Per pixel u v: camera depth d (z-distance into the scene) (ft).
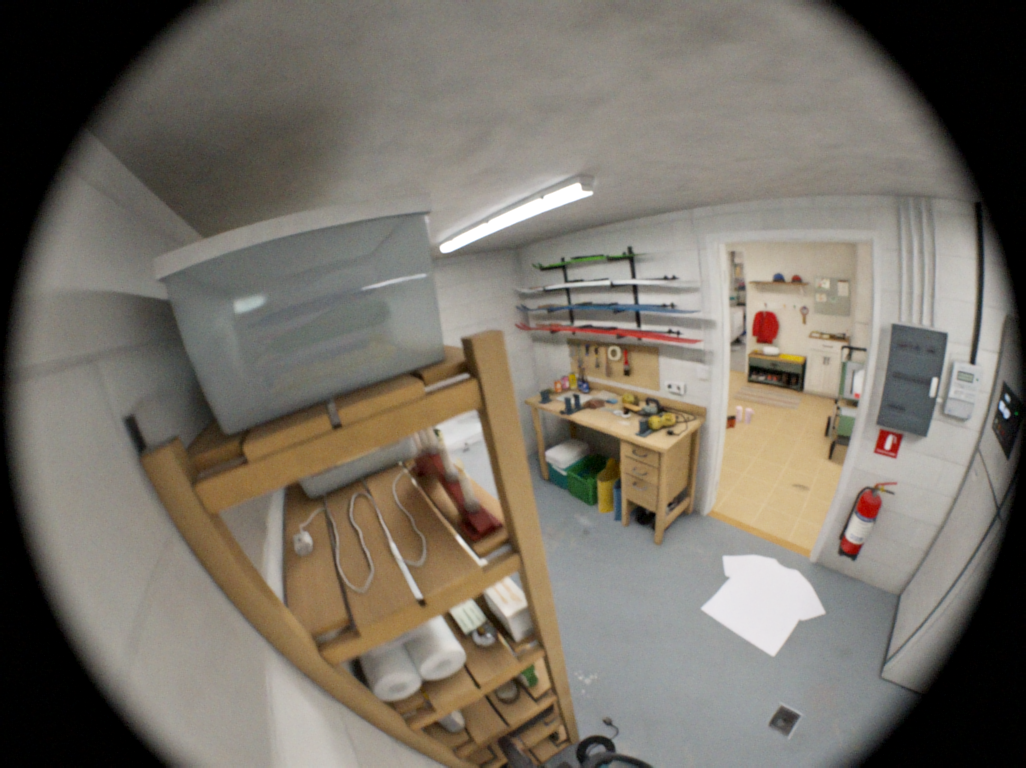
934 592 1.807
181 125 0.615
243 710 0.522
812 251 10.475
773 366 13.151
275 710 0.670
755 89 1.060
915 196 1.969
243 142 0.971
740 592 5.184
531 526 1.626
